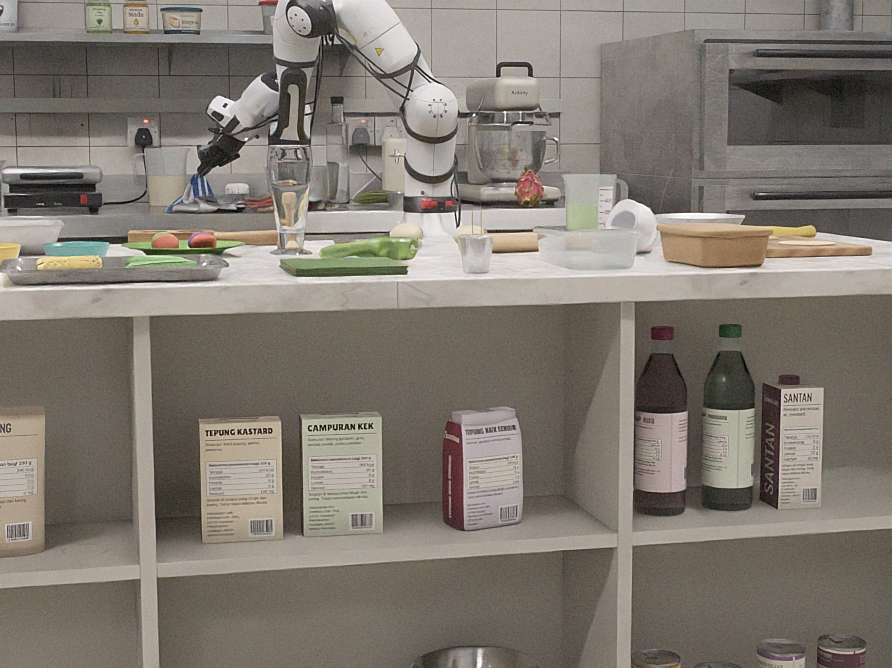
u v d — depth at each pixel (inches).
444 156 136.53
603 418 91.35
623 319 87.95
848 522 92.96
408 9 182.45
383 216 156.44
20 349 90.47
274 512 88.09
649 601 101.76
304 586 96.22
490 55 185.41
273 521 88.15
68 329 90.96
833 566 104.57
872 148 164.67
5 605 92.12
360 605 97.21
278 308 82.12
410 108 134.66
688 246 91.21
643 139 174.98
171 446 93.22
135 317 81.62
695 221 109.17
